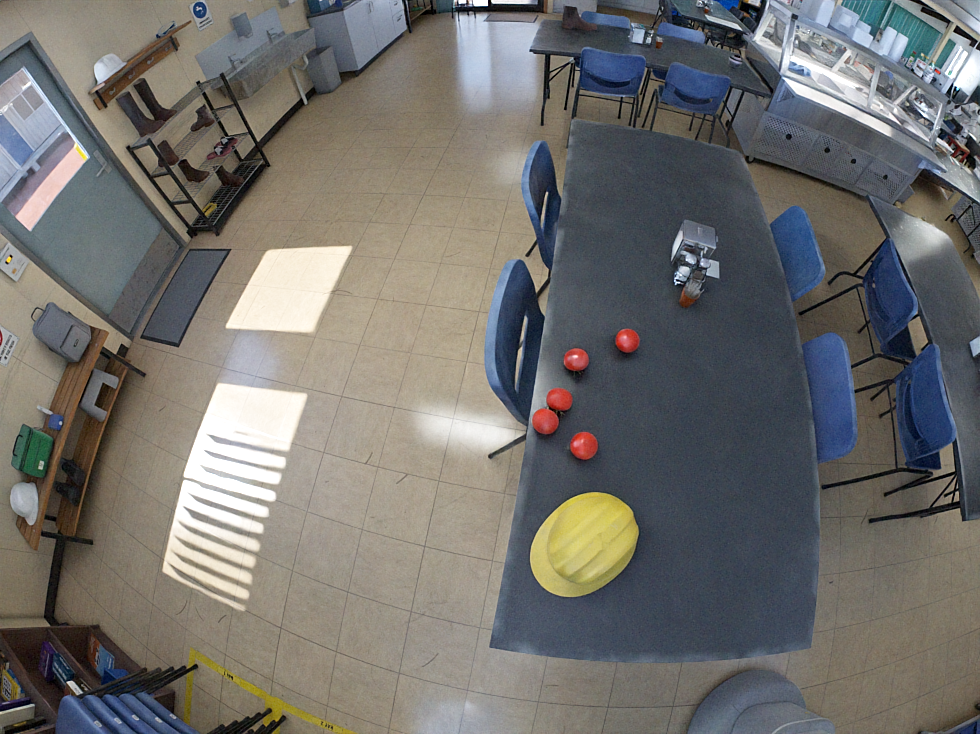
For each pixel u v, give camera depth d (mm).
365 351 1928
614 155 1513
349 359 1909
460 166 2626
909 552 1234
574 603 769
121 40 1186
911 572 1175
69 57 894
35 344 1193
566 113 2986
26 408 1126
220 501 1543
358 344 1949
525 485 908
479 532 1512
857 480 1309
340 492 1591
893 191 2301
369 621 1322
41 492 1044
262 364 1906
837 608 1190
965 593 995
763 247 1264
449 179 2556
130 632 1117
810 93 1795
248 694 1085
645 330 1102
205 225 2380
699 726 971
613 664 1220
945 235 1395
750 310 1130
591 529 735
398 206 2441
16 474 1005
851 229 2368
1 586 718
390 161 2704
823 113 1975
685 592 761
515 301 1173
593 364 1055
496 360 985
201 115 1977
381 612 1343
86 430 1529
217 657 1155
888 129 1723
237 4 1987
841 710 901
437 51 3875
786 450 909
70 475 1318
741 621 707
